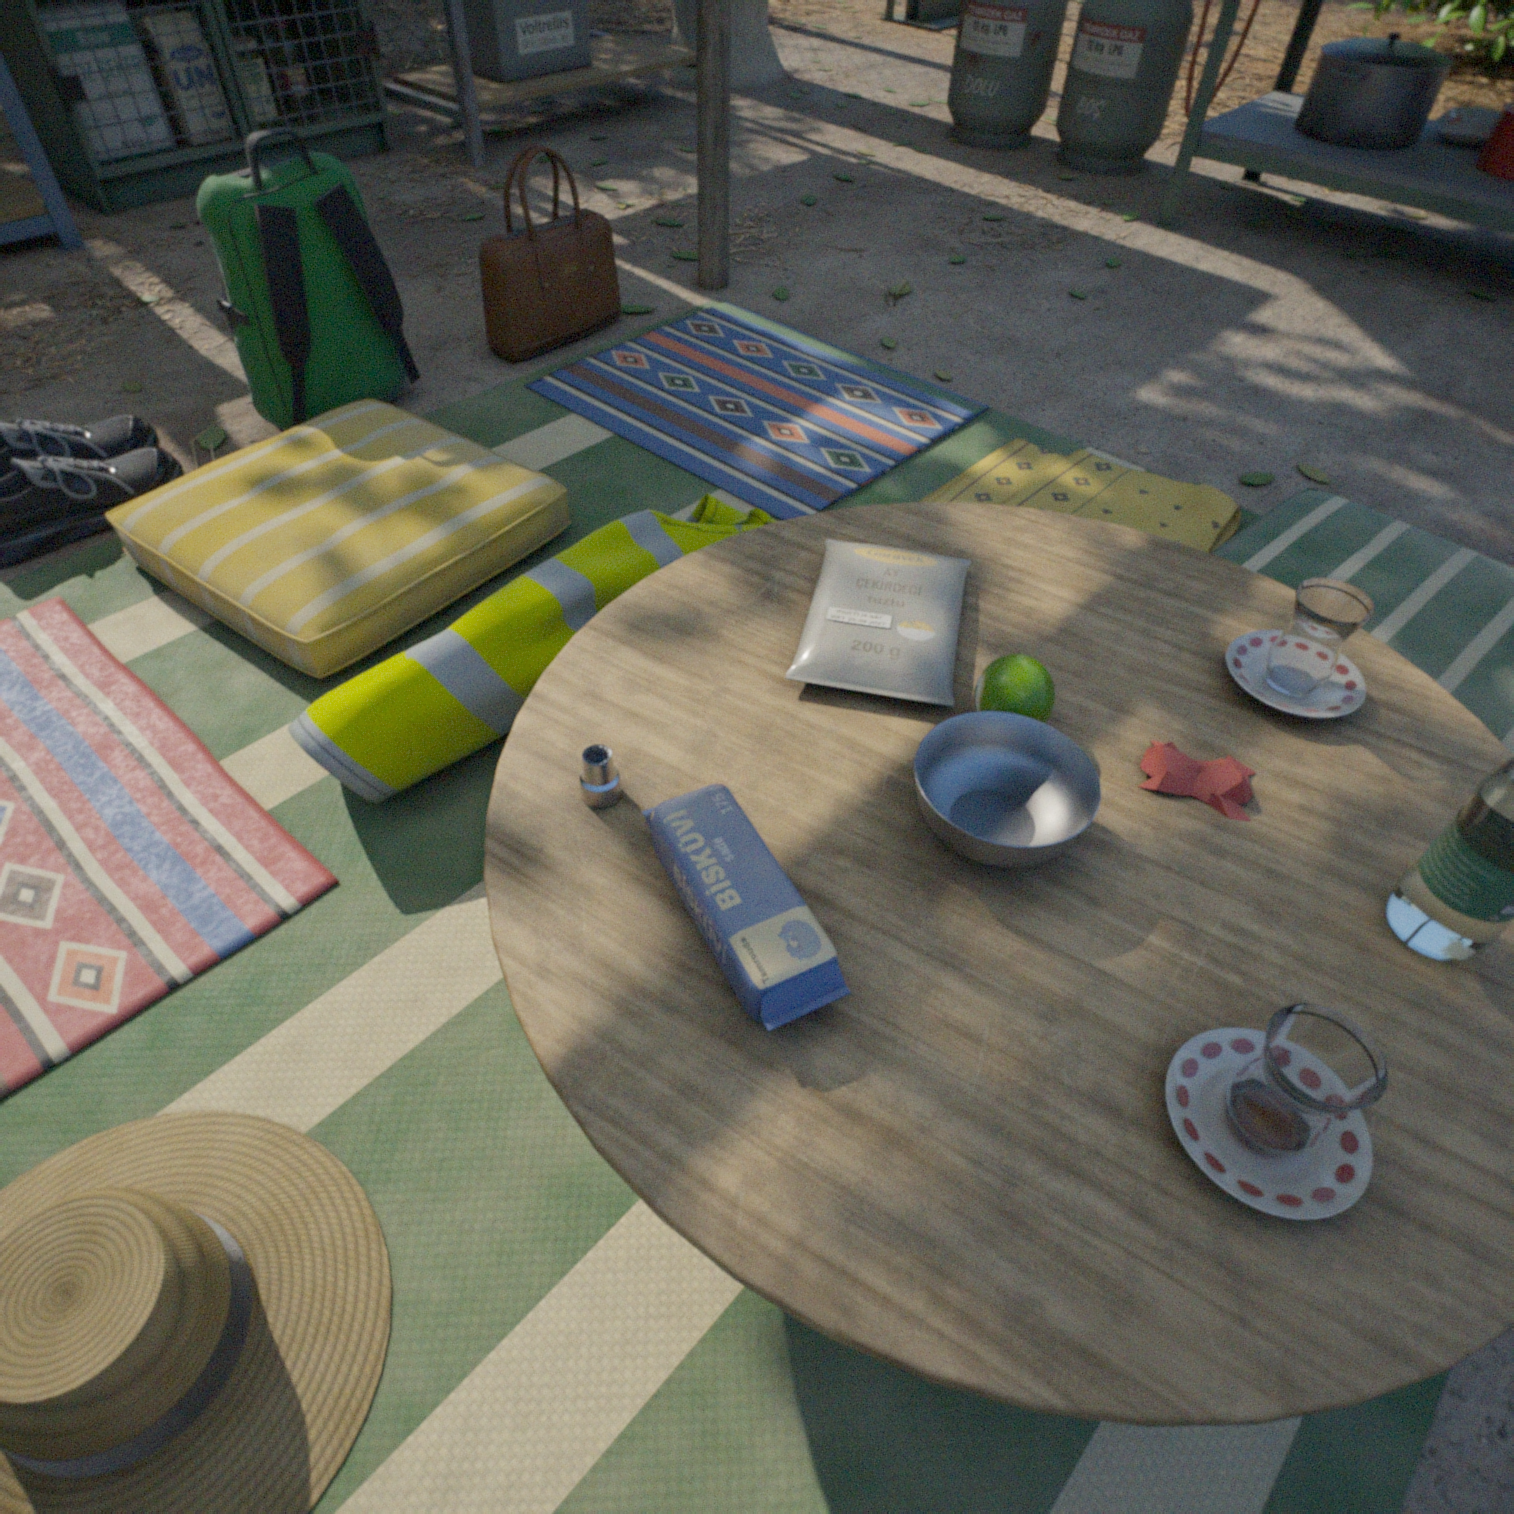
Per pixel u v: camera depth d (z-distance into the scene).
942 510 1.028
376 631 1.256
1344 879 0.704
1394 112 2.217
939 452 1.689
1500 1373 0.748
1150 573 0.959
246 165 2.568
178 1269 0.671
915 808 0.740
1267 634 0.872
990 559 0.969
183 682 1.241
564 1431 0.705
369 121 2.689
